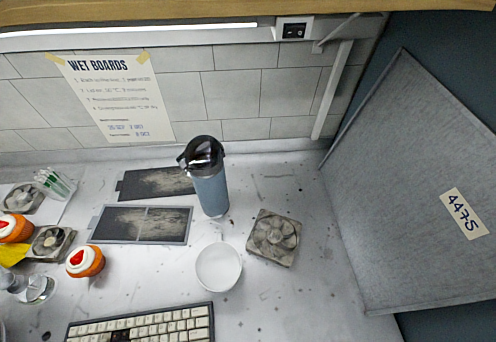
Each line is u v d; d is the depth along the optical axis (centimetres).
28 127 62.6
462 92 32.1
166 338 43.7
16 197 63.4
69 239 57.6
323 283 52.1
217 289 49.7
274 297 50.4
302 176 70.6
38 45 43.7
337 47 50.1
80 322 45.9
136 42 44.3
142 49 47.8
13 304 49.8
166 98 57.9
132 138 68.4
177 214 62.7
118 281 52.6
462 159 31.7
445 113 34.2
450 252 32.7
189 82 54.7
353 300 50.0
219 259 54.7
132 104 58.6
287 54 50.7
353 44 49.8
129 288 51.7
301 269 54.0
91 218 62.4
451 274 32.5
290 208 63.9
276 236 56.5
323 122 65.8
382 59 48.5
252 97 59.4
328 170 66.7
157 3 23.5
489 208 28.4
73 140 67.6
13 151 69.7
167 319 45.6
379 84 47.7
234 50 49.2
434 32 35.9
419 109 38.5
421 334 42.0
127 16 24.3
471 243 30.2
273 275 53.2
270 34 44.7
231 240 58.4
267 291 51.2
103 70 50.8
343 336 46.1
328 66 53.6
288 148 76.0
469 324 32.7
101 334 44.2
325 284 51.9
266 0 23.9
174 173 71.4
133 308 49.3
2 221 54.1
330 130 71.1
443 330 37.2
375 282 46.5
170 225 60.7
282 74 54.6
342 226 58.6
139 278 53.0
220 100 59.5
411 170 39.4
